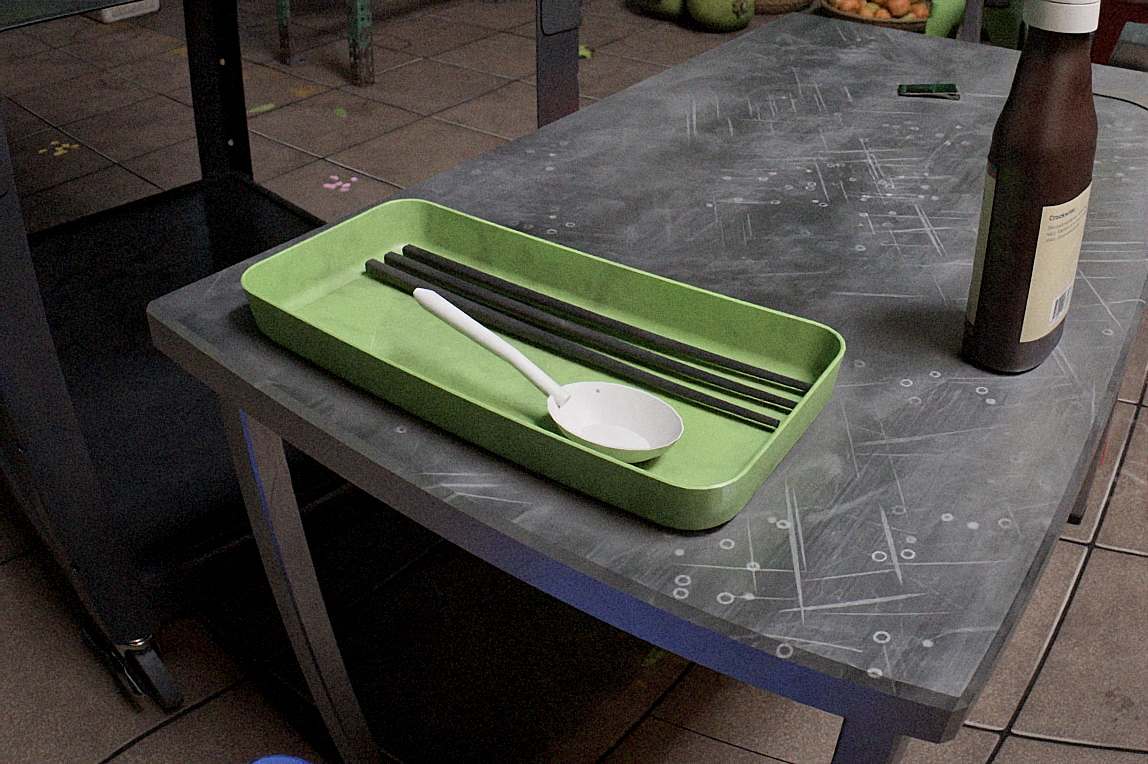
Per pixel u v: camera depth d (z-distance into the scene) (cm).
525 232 59.8
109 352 91.5
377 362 41.4
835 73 90.6
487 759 68.2
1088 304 51.8
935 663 28.6
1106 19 230.1
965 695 27.0
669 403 43.7
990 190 44.9
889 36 102.4
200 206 126.8
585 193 65.4
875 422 42.6
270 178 183.7
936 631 30.1
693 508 34.7
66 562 56.5
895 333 49.8
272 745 64.3
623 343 47.0
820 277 55.4
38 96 216.0
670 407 40.7
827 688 29.0
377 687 75.2
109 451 76.1
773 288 54.2
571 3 90.5
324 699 56.3
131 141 195.4
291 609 53.6
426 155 198.2
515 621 86.4
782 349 46.1
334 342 42.7
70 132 197.0
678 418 40.0
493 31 283.8
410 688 75.8
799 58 94.7
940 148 73.9
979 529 35.3
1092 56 233.4
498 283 51.9
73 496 55.7
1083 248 58.2
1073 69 43.3
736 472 39.0
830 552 34.6
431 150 200.7
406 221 56.5
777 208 63.9
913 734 27.5
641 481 35.2
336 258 52.6
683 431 41.7
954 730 27.0
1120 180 67.9
